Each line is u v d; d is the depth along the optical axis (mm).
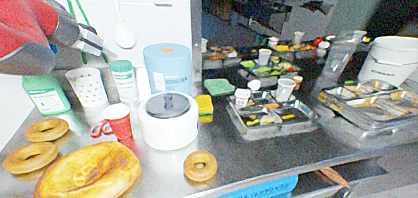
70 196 471
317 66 1292
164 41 943
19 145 660
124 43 861
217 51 1370
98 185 496
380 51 1015
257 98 943
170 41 951
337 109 834
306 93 1002
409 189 1651
